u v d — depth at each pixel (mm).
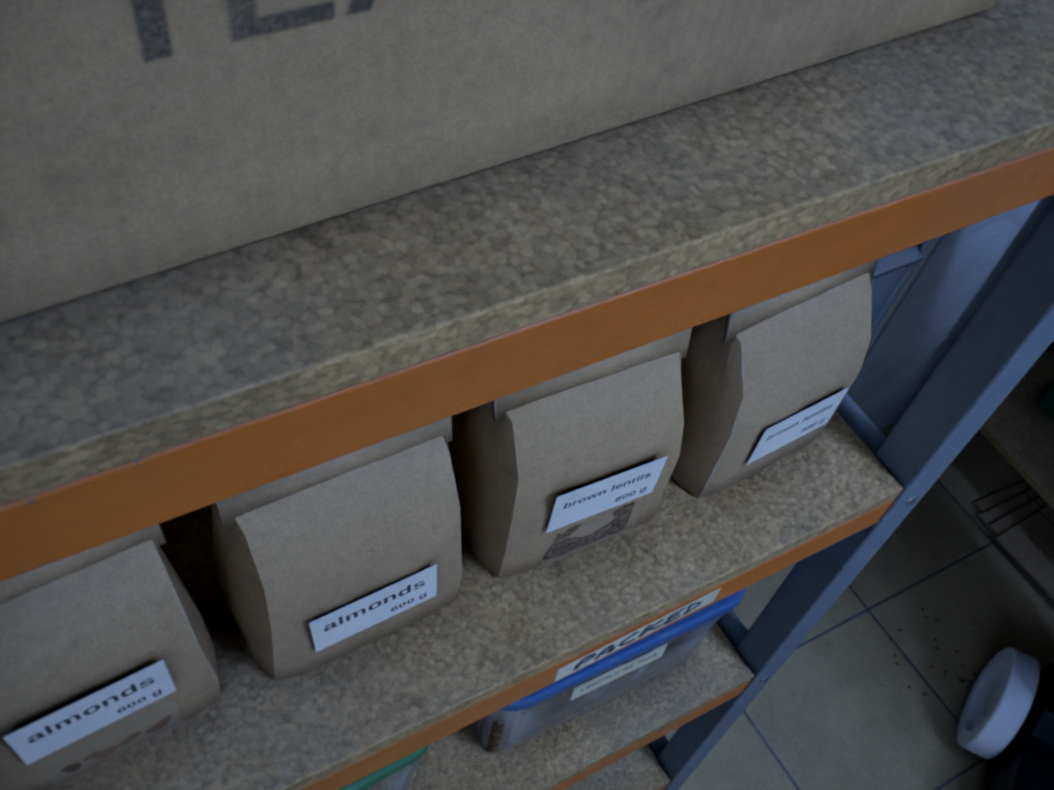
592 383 593
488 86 327
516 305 330
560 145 371
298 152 305
